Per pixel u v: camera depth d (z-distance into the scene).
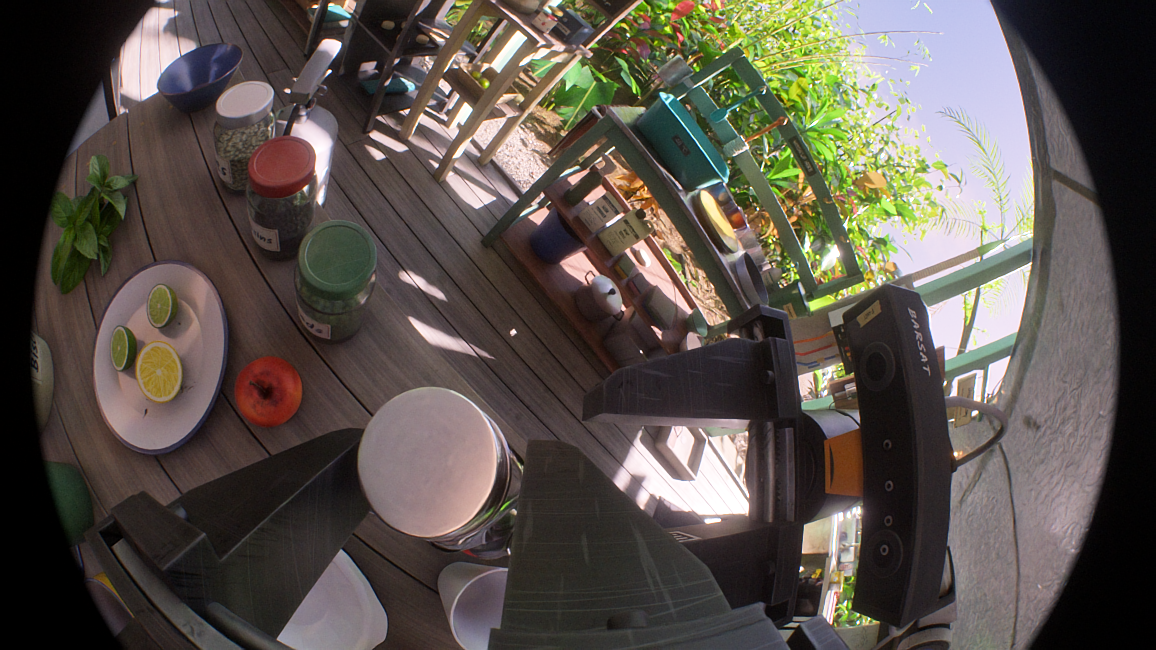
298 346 0.256
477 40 2.015
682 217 0.971
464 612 0.261
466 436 0.084
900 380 0.073
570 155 0.990
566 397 1.516
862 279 1.047
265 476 0.055
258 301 0.232
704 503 2.044
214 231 0.196
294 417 0.237
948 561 0.107
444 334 1.203
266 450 0.211
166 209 0.142
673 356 0.114
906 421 0.069
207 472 0.155
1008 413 0.661
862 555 0.073
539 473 0.079
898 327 0.076
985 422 0.909
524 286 1.538
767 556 0.097
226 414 0.186
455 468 0.079
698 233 0.964
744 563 0.095
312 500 0.059
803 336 1.429
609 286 1.545
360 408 0.288
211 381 0.175
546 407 1.425
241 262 0.221
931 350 0.072
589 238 1.208
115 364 0.084
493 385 1.285
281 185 0.175
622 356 1.573
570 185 1.238
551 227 1.316
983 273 0.665
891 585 0.054
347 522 0.072
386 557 0.254
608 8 0.822
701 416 0.109
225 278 0.205
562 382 1.526
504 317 1.414
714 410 0.111
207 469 0.156
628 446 1.695
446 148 1.438
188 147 0.154
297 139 0.186
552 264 1.512
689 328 1.496
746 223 1.127
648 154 0.869
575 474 0.079
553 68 1.074
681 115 0.992
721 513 2.171
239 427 0.193
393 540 0.265
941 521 0.051
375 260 0.225
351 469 0.080
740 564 0.094
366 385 0.299
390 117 1.239
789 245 1.171
